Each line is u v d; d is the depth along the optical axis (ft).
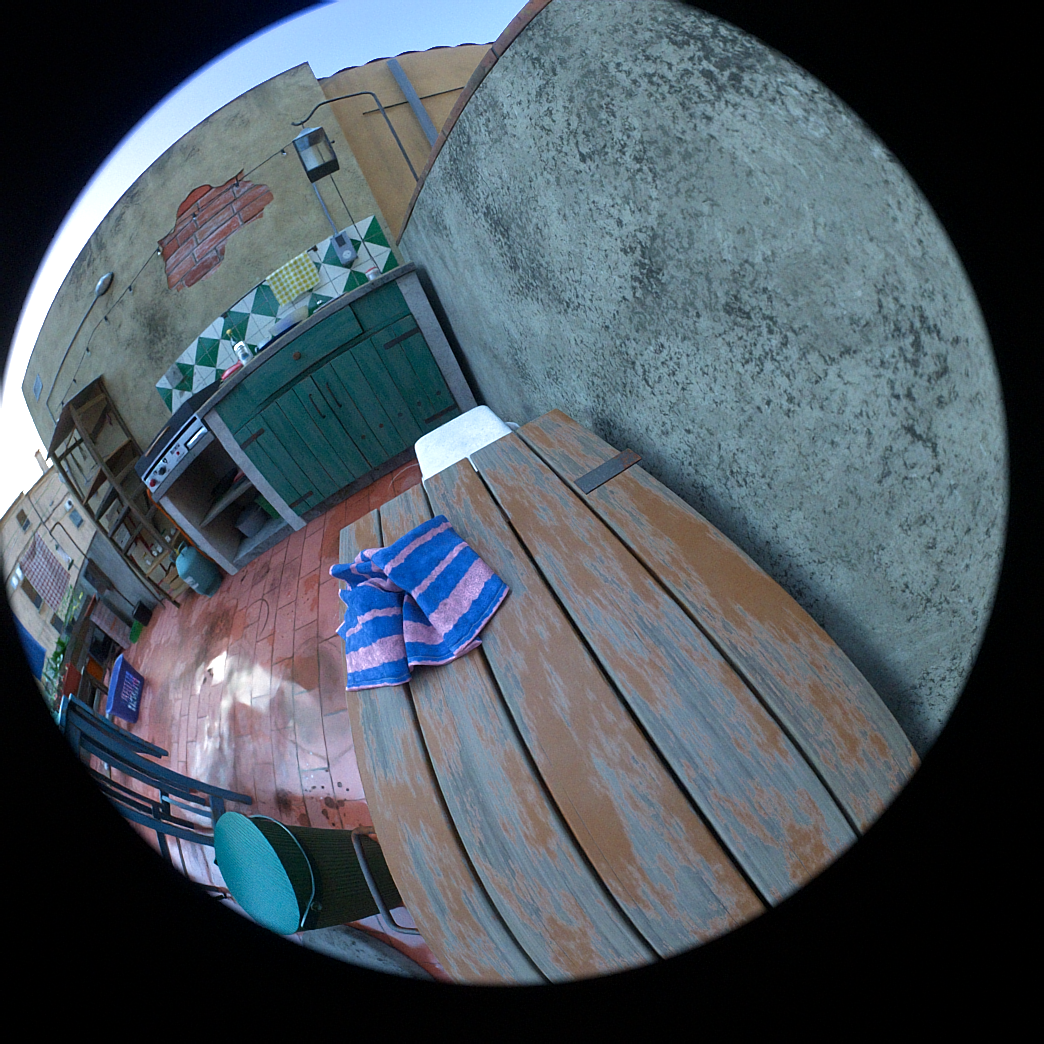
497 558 1.218
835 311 0.339
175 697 2.610
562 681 0.784
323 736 2.041
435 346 4.430
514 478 1.537
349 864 0.725
